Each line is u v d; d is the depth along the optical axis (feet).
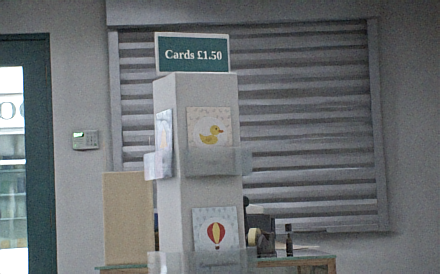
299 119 17.165
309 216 16.962
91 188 17.022
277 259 7.921
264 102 17.184
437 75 17.522
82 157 17.057
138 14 16.749
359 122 17.236
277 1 16.901
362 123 17.231
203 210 6.744
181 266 6.691
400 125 17.413
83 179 17.027
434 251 17.264
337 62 17.358
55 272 16.954
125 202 7.916
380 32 17.530
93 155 17.070
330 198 17.032
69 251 16.915
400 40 17.538
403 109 17.440
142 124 17.004
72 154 17.052
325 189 17.031
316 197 17.013
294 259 7.930
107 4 16.733
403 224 17.273
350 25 17.442
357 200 17.034
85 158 17.059
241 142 17.064
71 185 17.008
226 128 6.872
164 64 6.991
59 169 17.019
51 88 17.207
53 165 17.100
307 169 17.087
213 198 6.799
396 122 17.414
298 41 17.365
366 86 17.311
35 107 17.246
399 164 17.356
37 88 17.275
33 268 17.020
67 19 17.239
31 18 17.205
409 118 17.432
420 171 17.366
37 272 17.018
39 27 17.200
